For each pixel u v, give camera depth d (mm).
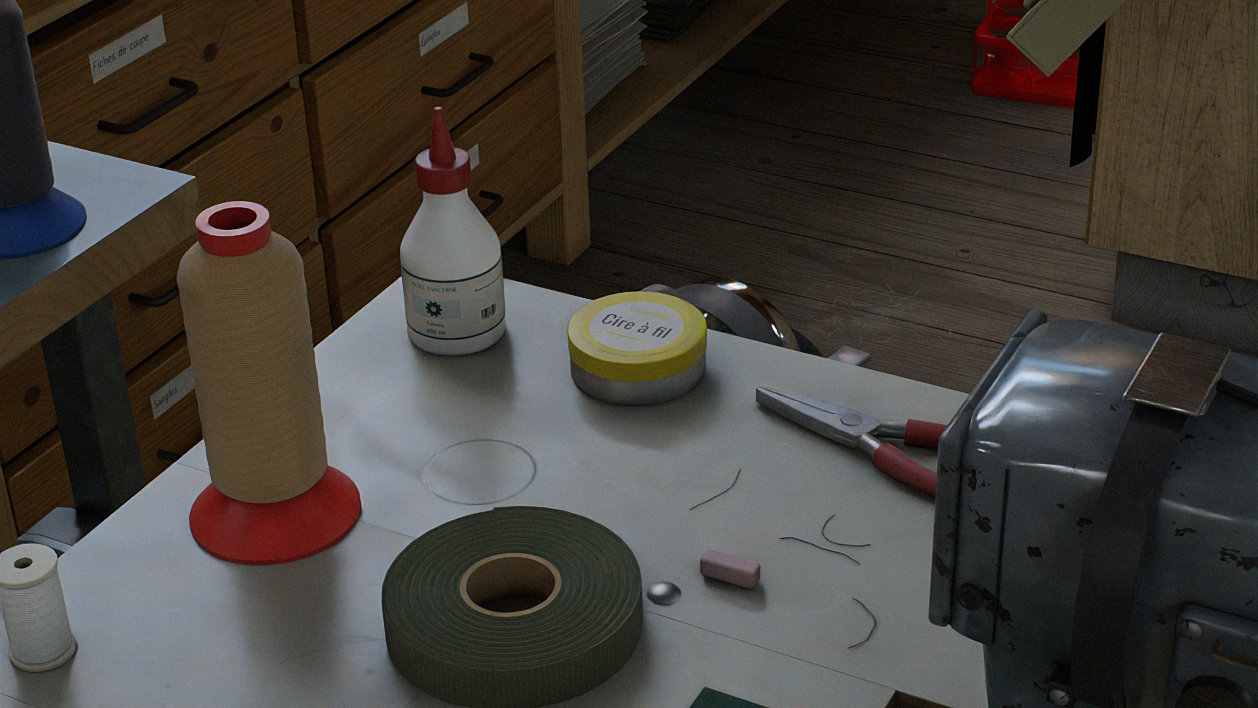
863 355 2458
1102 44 2863
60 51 1957
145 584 1074
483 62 2653
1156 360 728
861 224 3075
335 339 1274
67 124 1988
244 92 2223
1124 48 2603
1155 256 2723
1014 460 716
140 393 2183
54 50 1949
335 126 2390
